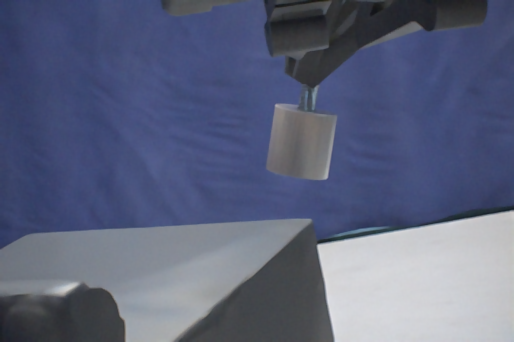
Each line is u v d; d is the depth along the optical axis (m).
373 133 1.104
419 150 1.096
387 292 0.935
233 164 1.113
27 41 1.102
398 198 1.108
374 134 1.103
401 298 0.915
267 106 1.099
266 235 0.302
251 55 1.091
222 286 0.268
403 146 1.095
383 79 1.086
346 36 0.504
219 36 1.091
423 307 0.885
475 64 1.087
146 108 1.110
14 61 1.109
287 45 0.413
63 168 1.123
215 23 1.090
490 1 1.068
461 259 0.980
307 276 0.304
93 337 0.212
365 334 0.854
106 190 1.126
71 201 1.129
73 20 1.096
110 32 1.094
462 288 0.909
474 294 0.890
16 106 1.118
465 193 1.116
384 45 1.078
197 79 1.103
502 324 0.818
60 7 1.095
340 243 1.098
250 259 0.285
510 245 0.989
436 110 1.096
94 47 1.098
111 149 1.117
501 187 1.106
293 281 0.296
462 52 1.088
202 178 1.122
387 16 0.461
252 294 0.274
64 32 1.099
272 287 0.284
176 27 1.096
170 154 1.119
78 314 0.209
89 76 1.105
